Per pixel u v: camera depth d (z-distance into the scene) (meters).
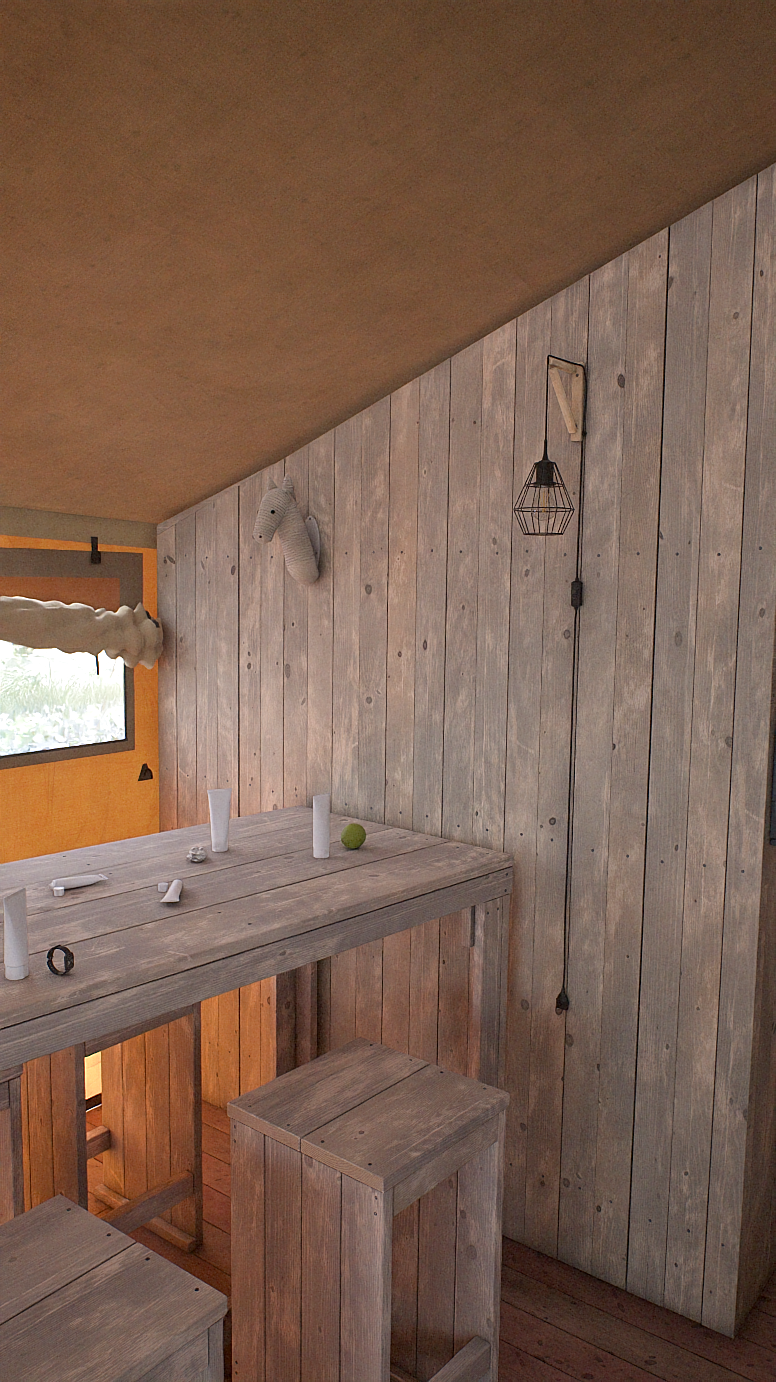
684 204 2.261
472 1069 2.564
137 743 3.471
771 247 2.172
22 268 1.857
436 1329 2.191
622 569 2.431
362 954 3.012
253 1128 1.966
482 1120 1.992
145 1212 2.567
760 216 2.181
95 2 1.347
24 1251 1.548
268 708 3.173
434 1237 2.176
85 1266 1.517
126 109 1.542
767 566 2.227
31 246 1.802
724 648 2.298
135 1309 1.428
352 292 2.211
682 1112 2.438
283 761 3.154
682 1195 2.452
